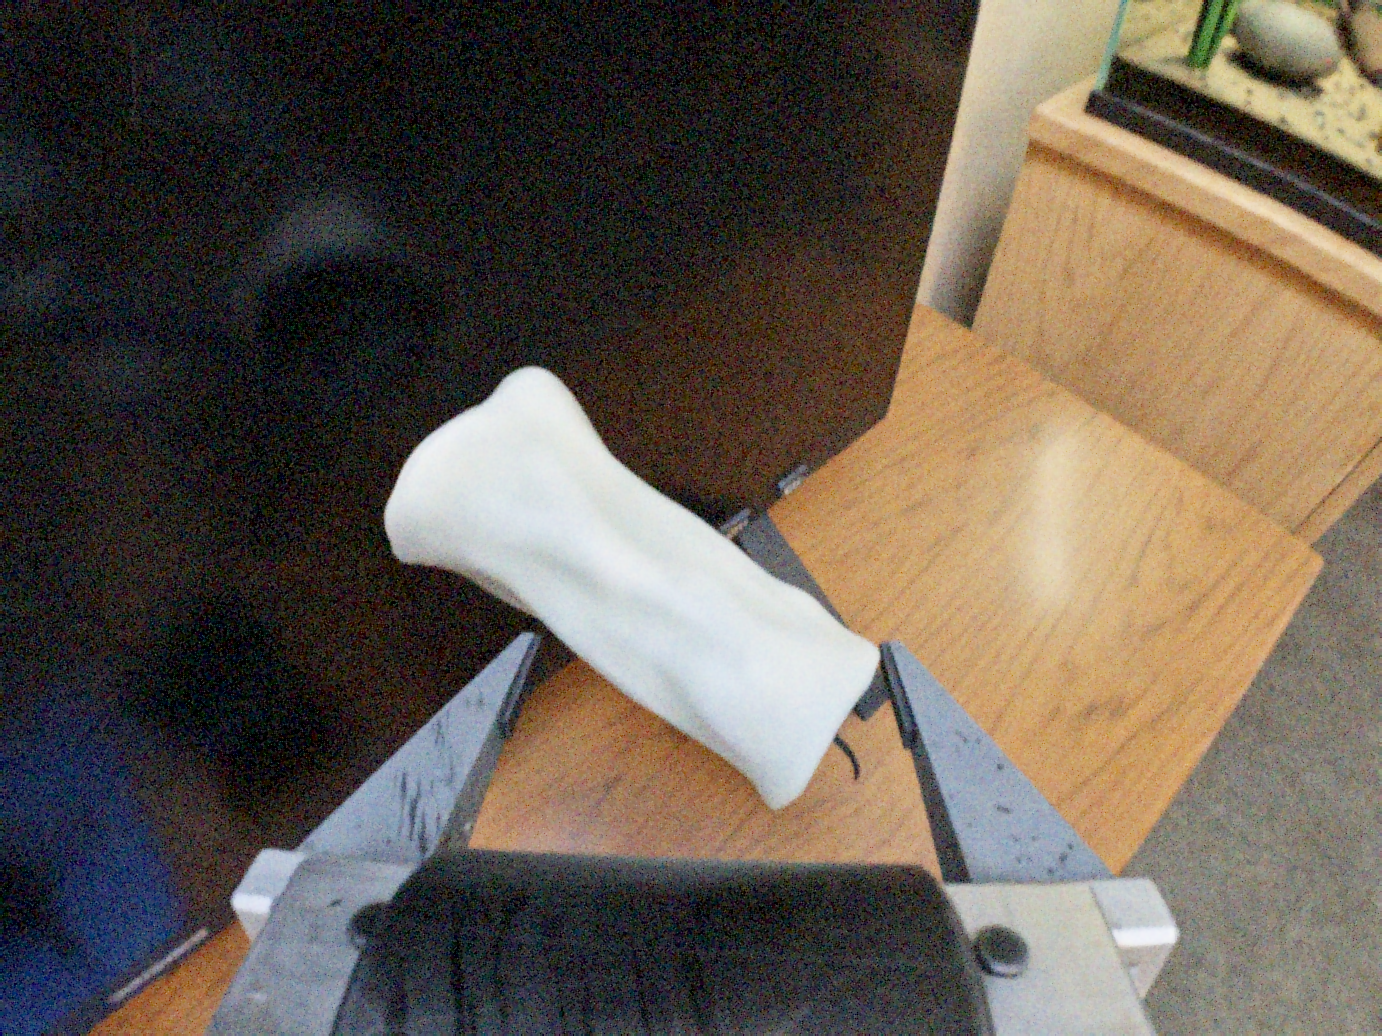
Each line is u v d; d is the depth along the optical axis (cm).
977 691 44.6
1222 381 60.6
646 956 5.7
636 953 5.7
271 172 14.8
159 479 17.1
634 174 21.5
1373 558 111.1
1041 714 43.5
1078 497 52.5
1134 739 42.3
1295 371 55.0
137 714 20.7
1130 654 45.4
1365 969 77.2
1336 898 82.9
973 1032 5.0
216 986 36.4
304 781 28.5
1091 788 40.8
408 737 31.8
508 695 16.3
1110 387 70.0
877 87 26.3
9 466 14.3
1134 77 53.3
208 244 14.8
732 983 5.5
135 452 16.3
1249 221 50.5
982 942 7.7
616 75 19.0
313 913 8.3
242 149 14.1
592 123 19.4
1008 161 77.4
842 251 31.6
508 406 16.7
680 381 29.4
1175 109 52.4
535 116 18.2
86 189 12.5
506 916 6.0
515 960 5.6
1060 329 70.8
